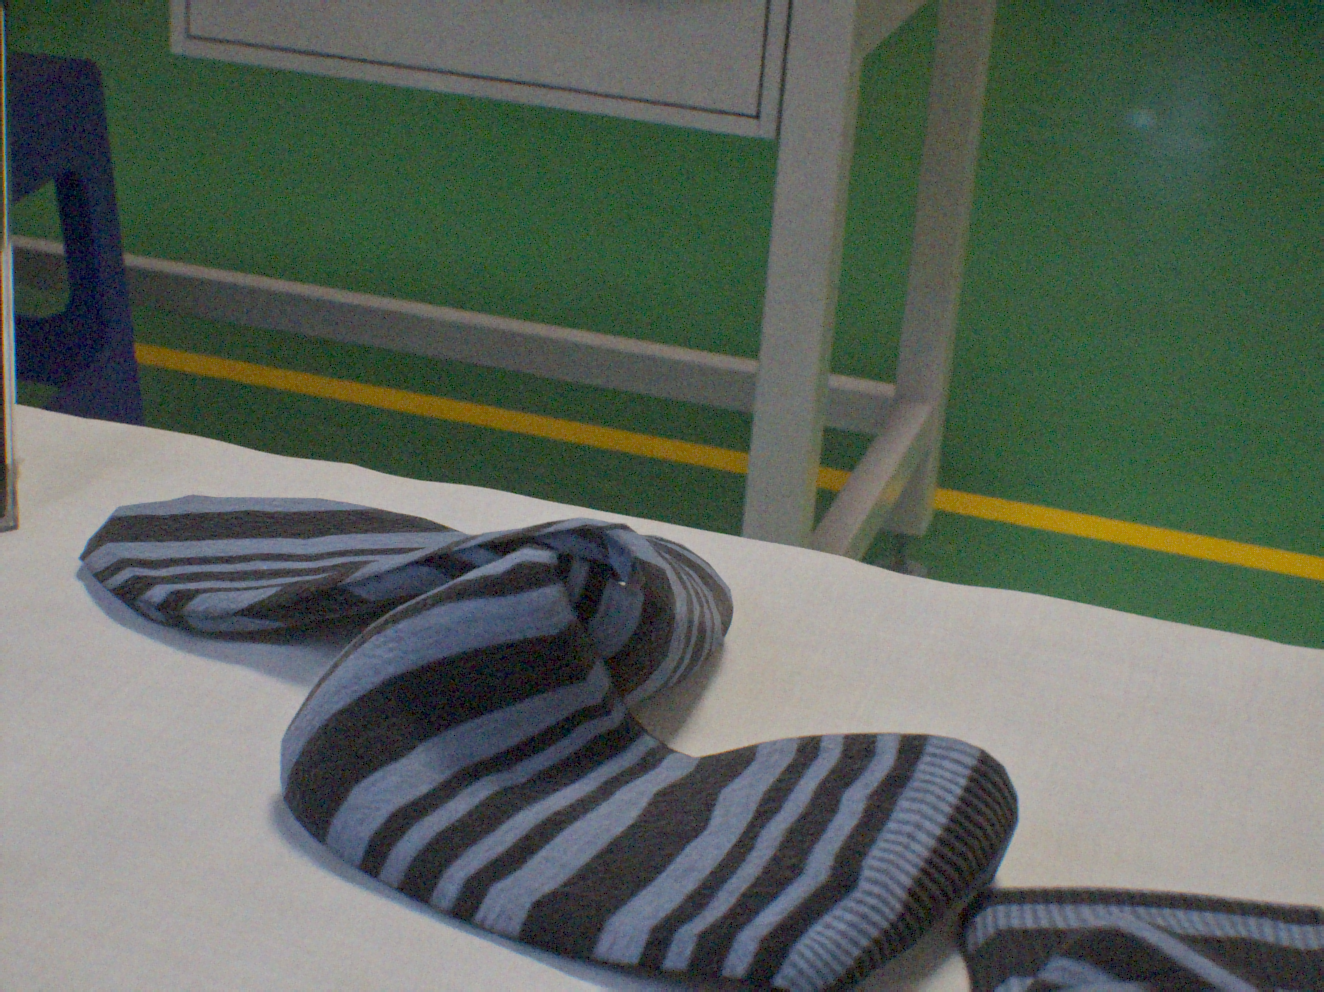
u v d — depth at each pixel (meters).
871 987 0.386
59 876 0.398
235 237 3.078
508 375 2.714
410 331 2.347
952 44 2.095
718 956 0.372
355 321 2.360
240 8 1.706
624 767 0.426
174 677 0.461
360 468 0.546
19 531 0.513
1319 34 4.594
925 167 2.140
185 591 0.473
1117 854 0.426
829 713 0.466
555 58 1.653
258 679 0.462
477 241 3.125
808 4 1.585
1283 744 0.466
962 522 2.440
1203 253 3.294
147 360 2.683
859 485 2.040
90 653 0.467
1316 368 2.917
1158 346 2.946
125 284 2.125
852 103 1.622
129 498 0.529
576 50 1.647
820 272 1.647
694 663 0.455
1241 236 3.378
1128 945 0.334
